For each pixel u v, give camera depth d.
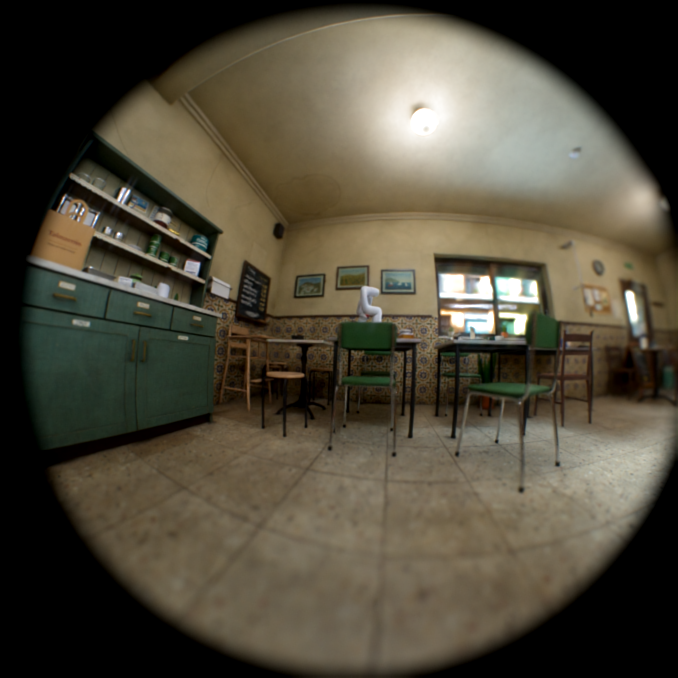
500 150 1.308
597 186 1.160
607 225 1.609
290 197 2.334
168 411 0.889
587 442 0.766
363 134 1.423
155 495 0.416
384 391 2.468
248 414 1.589
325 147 1.580
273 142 1.454
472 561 0.312
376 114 1.198
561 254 2.147
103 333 0.541
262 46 0.483
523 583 0.204
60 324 0.345
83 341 0.448
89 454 0.426
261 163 1.705
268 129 1.293
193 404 1.084
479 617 0.164
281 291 2.894
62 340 0.357
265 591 0.238
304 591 0.256
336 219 2.809
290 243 2.974
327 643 0.145
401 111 1.144
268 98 0.978
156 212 0.943
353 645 0.143
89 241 0.423
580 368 1.950
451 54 0.580
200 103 0.847
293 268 2.902
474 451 0.988
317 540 0.421
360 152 1.647
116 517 0.257
